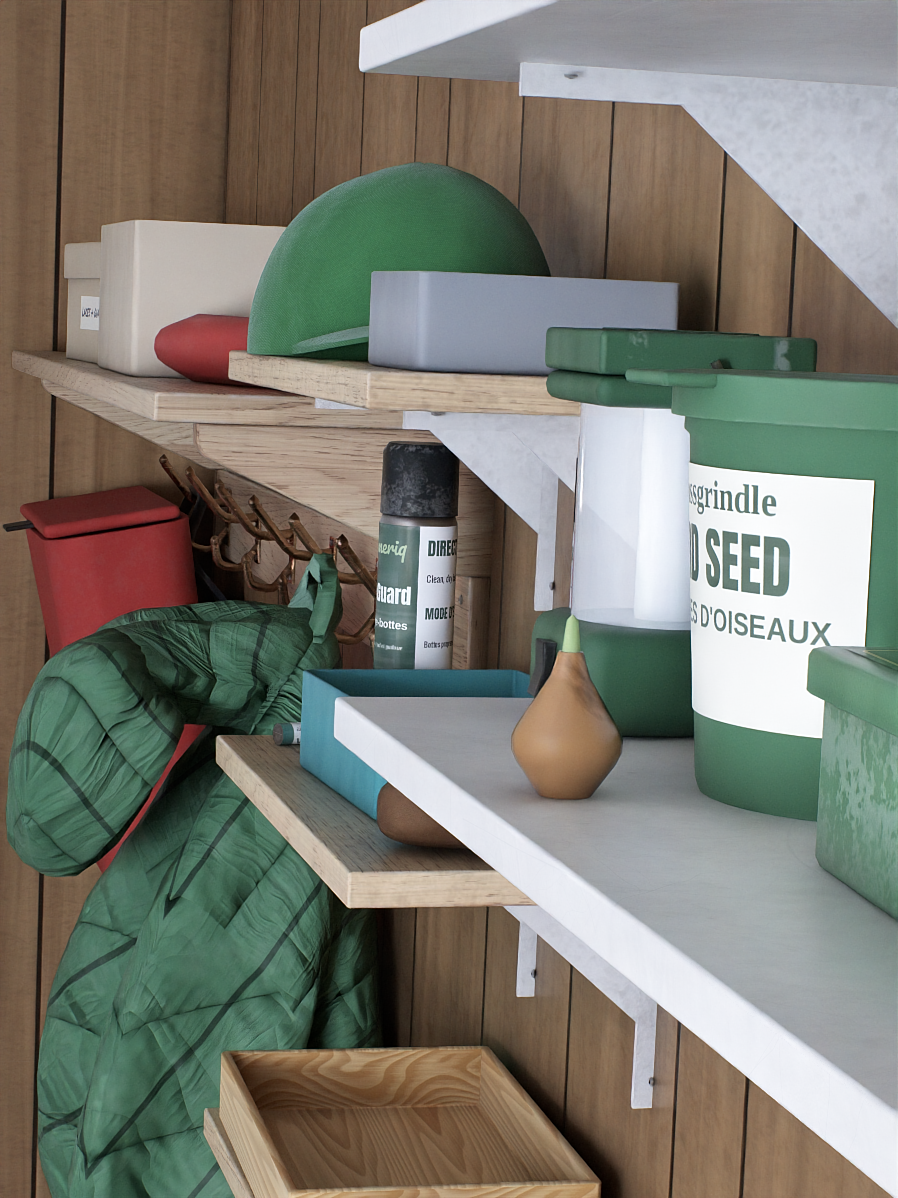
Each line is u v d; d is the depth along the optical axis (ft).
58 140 9.543
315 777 5.225
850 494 2.952
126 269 6.808
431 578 5.519
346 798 4.982
